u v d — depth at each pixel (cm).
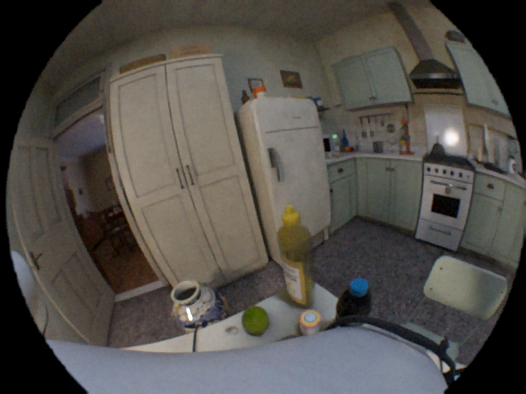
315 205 137.3
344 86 160.4
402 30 55.6
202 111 98.3
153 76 72.3
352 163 168.5
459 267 18.2
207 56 85.2
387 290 89.6
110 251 247.6
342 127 222.0
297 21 117.6
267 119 100.9
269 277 142.0
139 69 63.1
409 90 94.6
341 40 138.2
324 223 148.9
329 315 28.0
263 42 140.9
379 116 161.5
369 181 162.7
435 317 45.0
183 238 109.6
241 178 122.8
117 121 68.2
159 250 100.6
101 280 108.5
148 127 82.3
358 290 16.3
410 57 77.0
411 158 106.4
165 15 56.3
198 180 107.3
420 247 110.9
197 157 104.4
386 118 153.9
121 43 58.2
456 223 73.1
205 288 93.9
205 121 101.2
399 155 119.9
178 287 86.4
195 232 112.8
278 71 161.4
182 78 83.9
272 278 140.0
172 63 75.2
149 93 75.4
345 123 214.0
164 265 103.9
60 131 51.4
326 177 138.7
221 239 124.9
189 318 71.9
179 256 109.9
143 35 69.5
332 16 96.8
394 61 86.8
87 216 274.5
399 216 138.5
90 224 263.0
